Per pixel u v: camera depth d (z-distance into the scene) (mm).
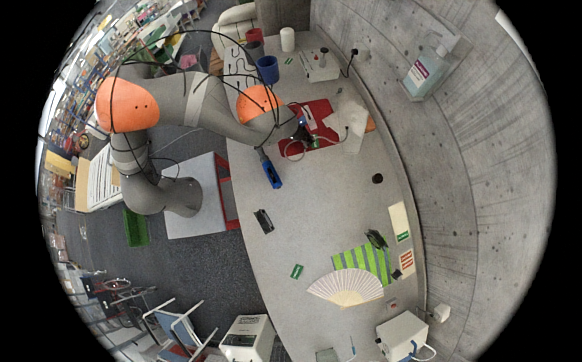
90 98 1123
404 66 430
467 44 129
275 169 679
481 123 210
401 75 467
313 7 850
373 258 577
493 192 196
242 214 634
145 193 402
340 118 732
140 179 395
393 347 280
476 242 247
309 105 753
